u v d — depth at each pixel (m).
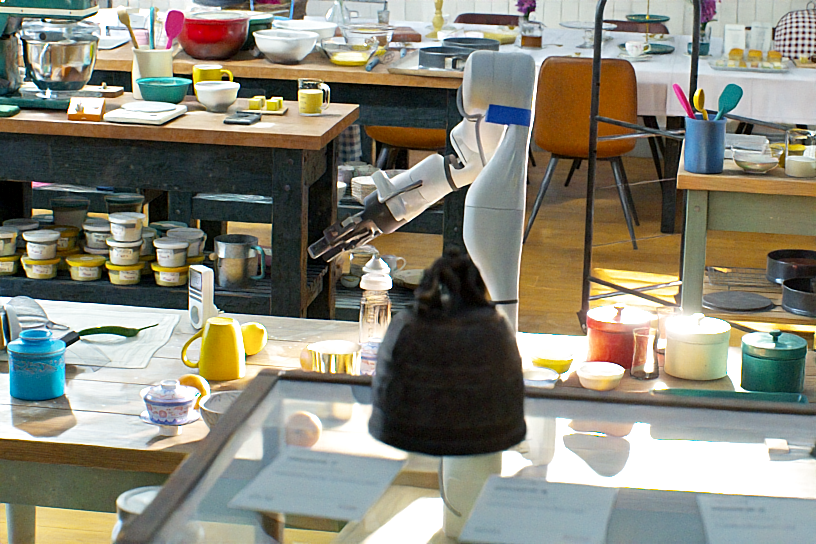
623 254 8.398
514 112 2.989
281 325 4.114
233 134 5.522
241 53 7.107
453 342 1.638
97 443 3.326
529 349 4.018
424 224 6.880
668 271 8.129
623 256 8.362
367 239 3.403
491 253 2.979
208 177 5.605
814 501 1.570
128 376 3.711
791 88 8.535
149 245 5.824
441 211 6.889
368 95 6.827
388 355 1.661
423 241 8.482
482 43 7.231
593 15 10.584
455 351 1.637
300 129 5.590
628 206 8.530
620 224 8.985
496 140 3.195
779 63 8.714
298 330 4.082
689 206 5.471
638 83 8.588
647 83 8.587
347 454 1.636
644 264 8.234
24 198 6.115
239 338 3.726
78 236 6.006
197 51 6.857
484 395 1.644
